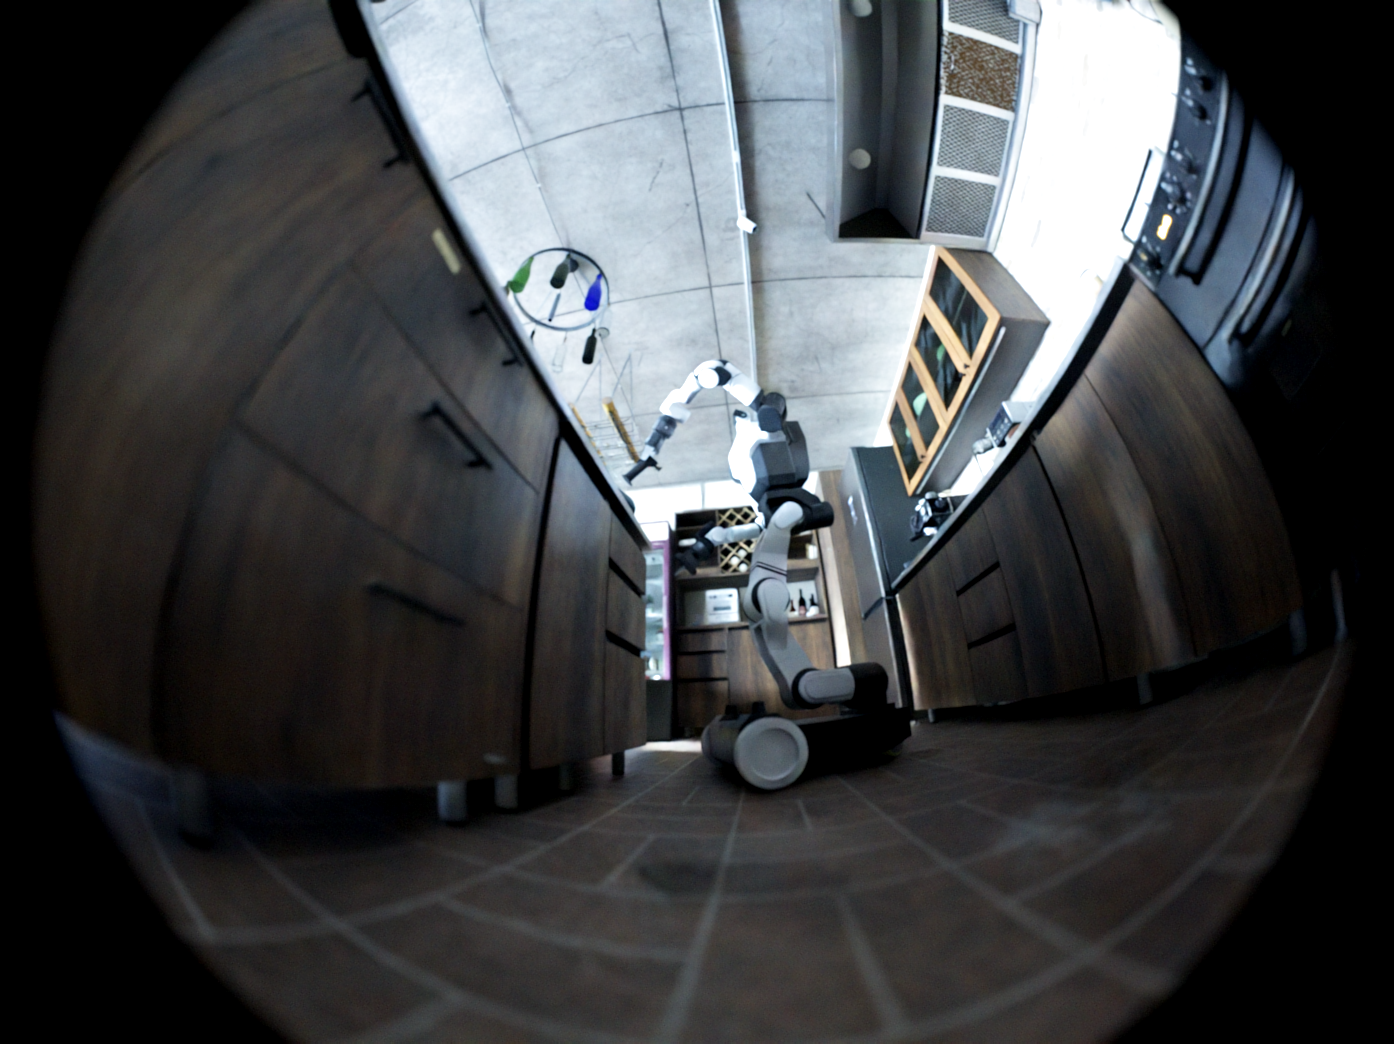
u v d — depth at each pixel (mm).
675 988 157
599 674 1035
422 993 87
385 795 520
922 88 995
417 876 262
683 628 3682
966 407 1847
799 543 4135
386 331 403
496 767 532
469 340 594
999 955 112
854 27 843
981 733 1154
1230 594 301
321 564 305
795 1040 91
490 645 595
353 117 233
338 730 278
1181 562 448
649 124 1588
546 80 1266
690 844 517
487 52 1018
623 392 3498
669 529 4033
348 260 329
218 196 108
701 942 227
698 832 582
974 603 1430
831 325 2903
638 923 260
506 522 694
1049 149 851
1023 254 1338
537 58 1135
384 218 358
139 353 81
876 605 2710
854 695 1285
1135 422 566
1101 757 410
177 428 137
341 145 238
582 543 1041
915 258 2311
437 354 513
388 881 225
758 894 323
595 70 1263
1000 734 1016
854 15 786
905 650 2270
